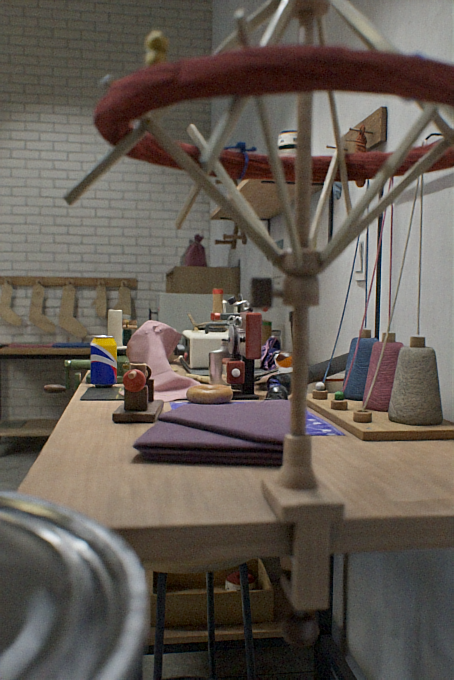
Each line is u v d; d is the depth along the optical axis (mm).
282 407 1150
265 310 1976
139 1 4908
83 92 4896
